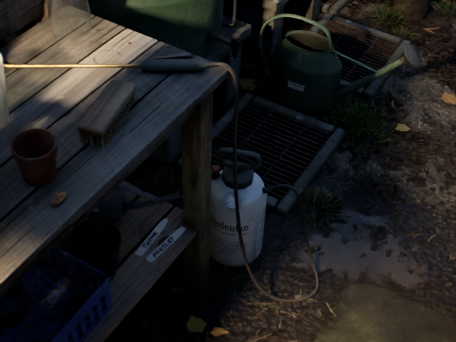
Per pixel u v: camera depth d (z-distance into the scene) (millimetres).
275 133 2605
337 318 1973
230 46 2531
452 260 2199
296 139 2577
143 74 1529
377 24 3359
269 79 2909
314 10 3286
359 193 2418
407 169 2543
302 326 1940
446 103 2897
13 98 1410
